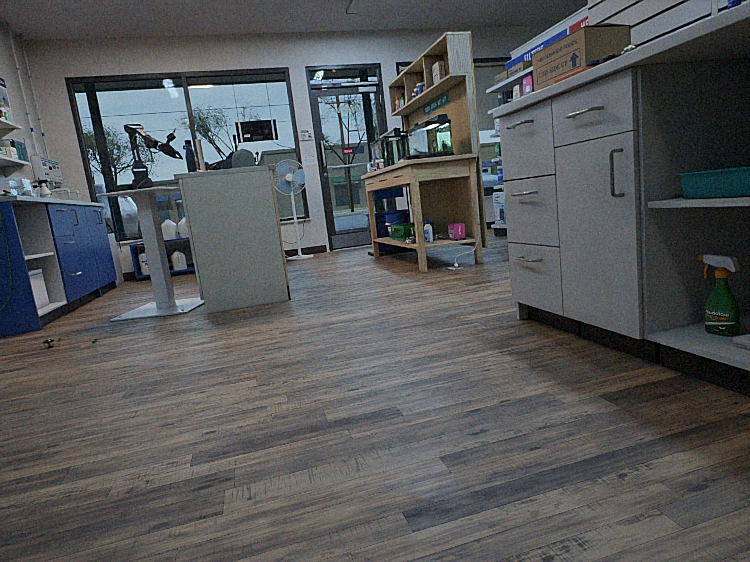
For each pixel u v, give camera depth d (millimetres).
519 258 1939
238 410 1505
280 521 940
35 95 5161
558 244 1745
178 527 960
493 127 6868
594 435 1115
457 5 5726
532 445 1104
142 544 921
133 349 2432
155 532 953
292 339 2261
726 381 1259
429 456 1109
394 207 6601
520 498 923
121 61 5506
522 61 4992
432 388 1496
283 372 1811
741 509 825
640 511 849
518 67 5076
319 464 1132
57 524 1019
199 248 3072
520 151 1883
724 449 1001
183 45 5653
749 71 1410
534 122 1768
